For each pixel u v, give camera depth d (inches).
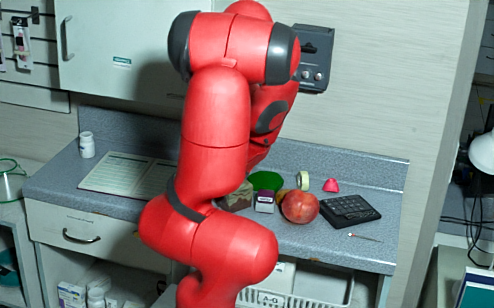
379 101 63.38
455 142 64.89
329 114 65.54
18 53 67.39
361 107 64.21
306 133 67.27
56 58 70.51
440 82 60.72
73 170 66.56
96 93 60.75
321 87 61.62
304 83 61.90
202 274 39.66
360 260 56.02
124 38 57.15
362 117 64.69
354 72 62.69
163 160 68.97
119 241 62.88
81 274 79.56
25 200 63.98
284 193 62.98
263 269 38.03
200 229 38.73
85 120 73.24
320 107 65.45
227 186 37.08
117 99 71.71
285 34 36.83
